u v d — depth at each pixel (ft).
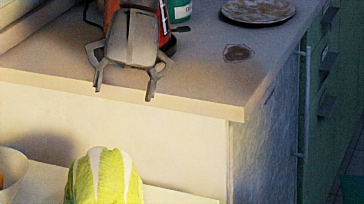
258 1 6.819
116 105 5.511
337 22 8.142
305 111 6.887
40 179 5.360
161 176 5.562
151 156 5.539
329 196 9.248
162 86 5.431
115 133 5.596
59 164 5.899
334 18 7.420
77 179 4.689
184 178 5.489
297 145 7.300
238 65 5.710
